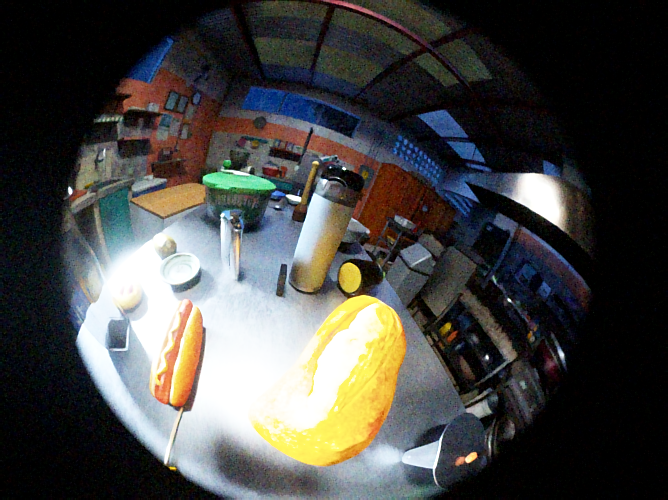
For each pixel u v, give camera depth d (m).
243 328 0.200
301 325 0.250
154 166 0.964
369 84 1.509
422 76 0.858
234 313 0.215
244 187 0.361
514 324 0.557
